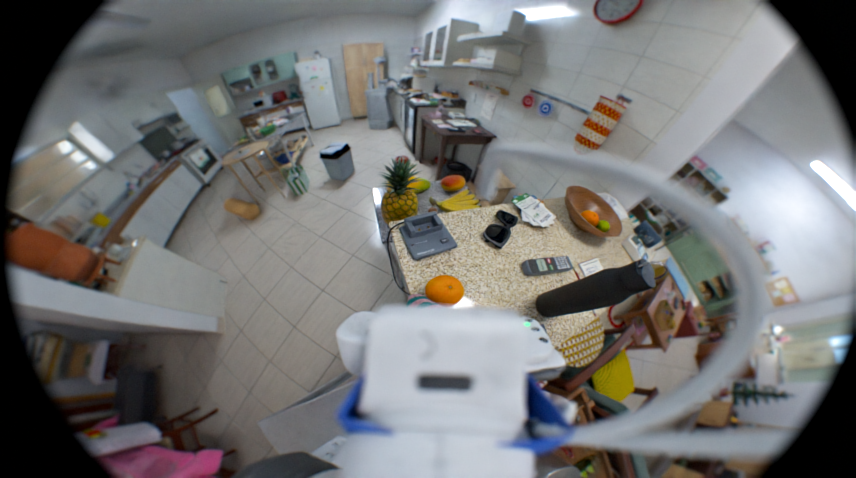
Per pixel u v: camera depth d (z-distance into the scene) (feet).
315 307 3.669
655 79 0.784
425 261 1.338
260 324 3.054
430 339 0.184
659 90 0.838
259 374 2.253
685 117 0.743
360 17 4.423
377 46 6.190
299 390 2.310
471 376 0.167
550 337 1.034
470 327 0.191
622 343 1.958
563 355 1.664
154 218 2.566
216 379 1.691
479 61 2.891
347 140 8.801
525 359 0.171
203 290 2.474
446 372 0.169
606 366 1.928
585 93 1.906
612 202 2.113
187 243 3.743
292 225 5.009
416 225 1.445
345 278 4.250
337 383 1.738
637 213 5.343
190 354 1.749
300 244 4.642
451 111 5.757
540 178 3.945
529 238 1.573
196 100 3.916
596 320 1.979
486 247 1.466
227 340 2.482
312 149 8.093
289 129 9.242
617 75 1.213
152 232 2.462
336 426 0.621
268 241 4.528
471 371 0.168
